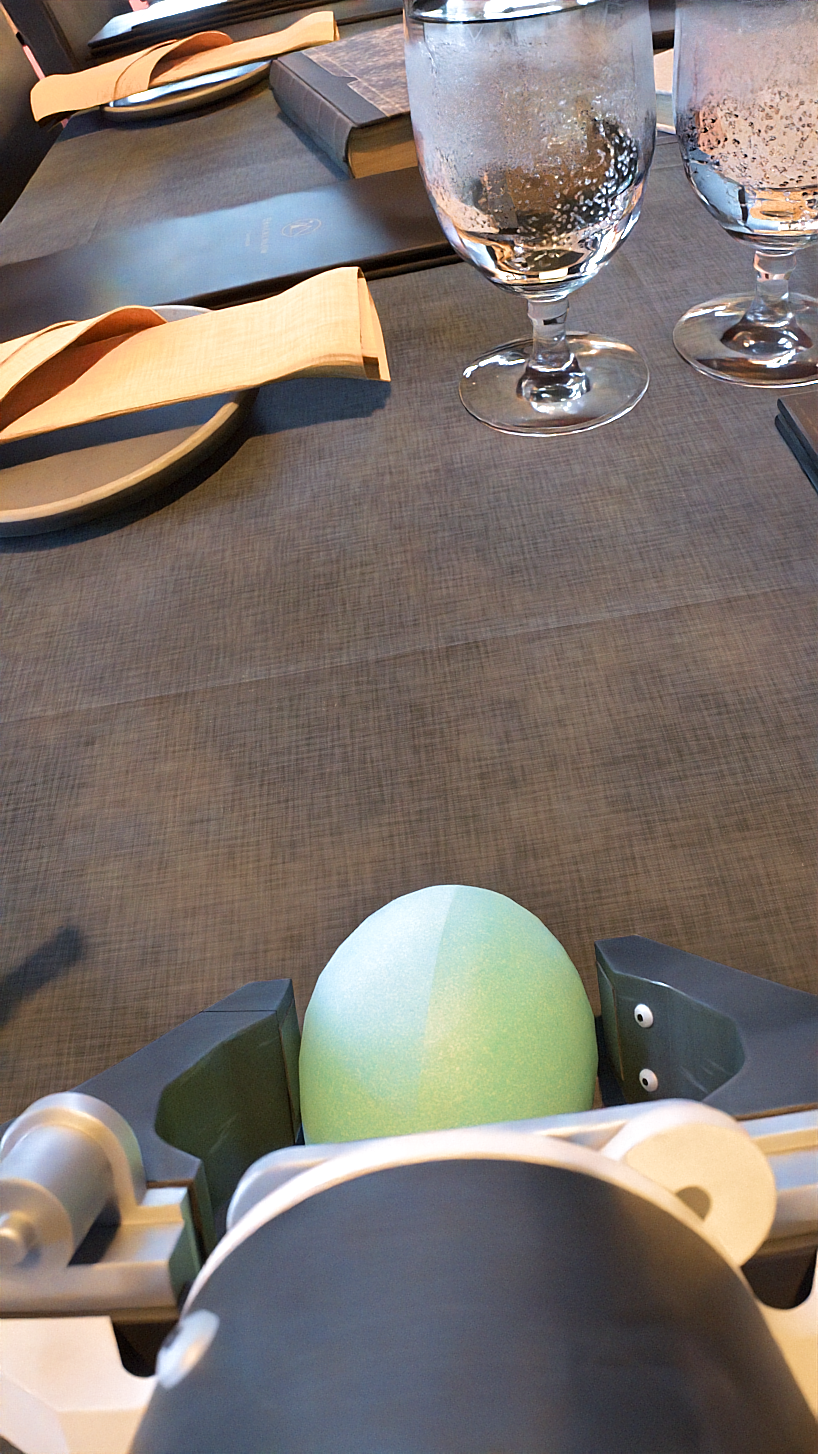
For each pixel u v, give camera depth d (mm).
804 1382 74
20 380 364
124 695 301
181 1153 111
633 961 163
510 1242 61
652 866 231
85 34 1148
